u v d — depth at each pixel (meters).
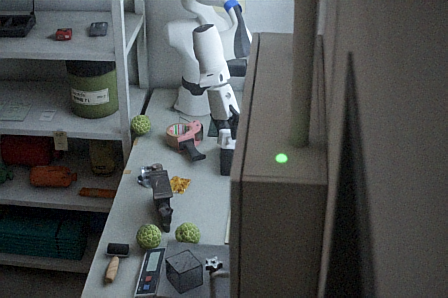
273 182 1.072
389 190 0.448
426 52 0.344
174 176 2.604
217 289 2.074
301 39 1.050
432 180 0.316
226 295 2.053
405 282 0.366
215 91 2.301
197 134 2.788
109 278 2.138
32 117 2.944
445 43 0.300
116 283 2.156
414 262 0.345
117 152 3.387
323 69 1.370
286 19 2.957
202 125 2.797
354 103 0.681
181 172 2.639
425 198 0.330
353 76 0.725
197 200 2.501
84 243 3.339
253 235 1.129
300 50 1.060
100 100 2.890
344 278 0.905
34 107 3.012
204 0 2.434
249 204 1.097
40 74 3.203
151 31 3.043
